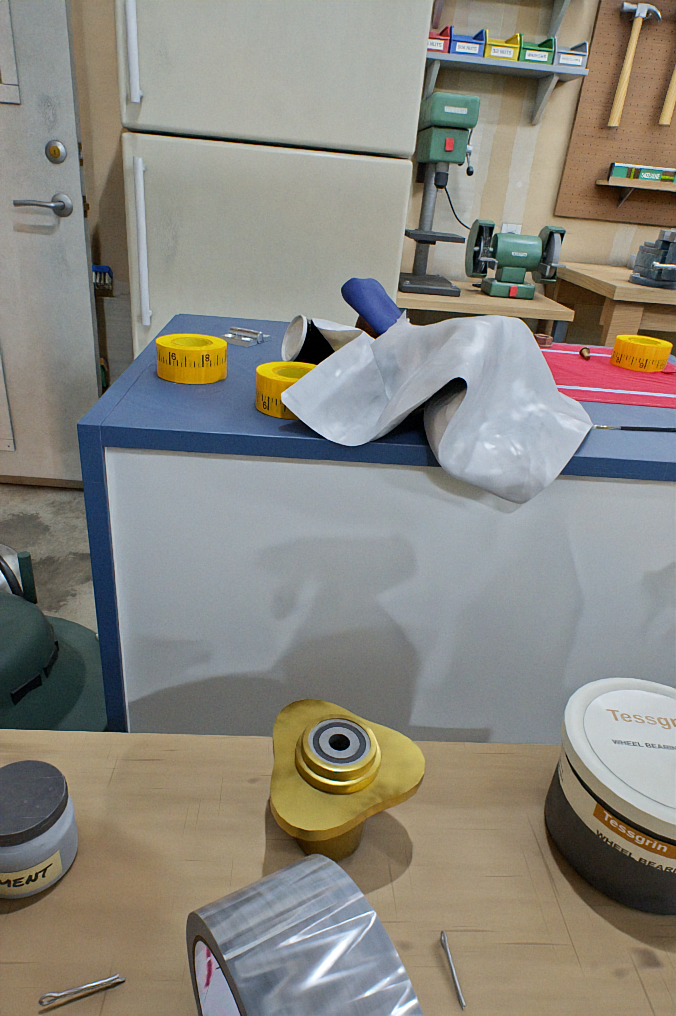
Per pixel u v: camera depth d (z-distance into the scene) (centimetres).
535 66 198.7
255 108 152.2
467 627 62.3
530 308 199.7
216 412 55.0
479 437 53.1
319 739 36.6
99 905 34.8
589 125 219.5
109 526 54.5
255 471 53.9
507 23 207.3
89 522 54.1
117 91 211.2
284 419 54.9
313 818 33.5
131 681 63.6
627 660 65.1
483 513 56.7
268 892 25.8
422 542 57.7
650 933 36.0
